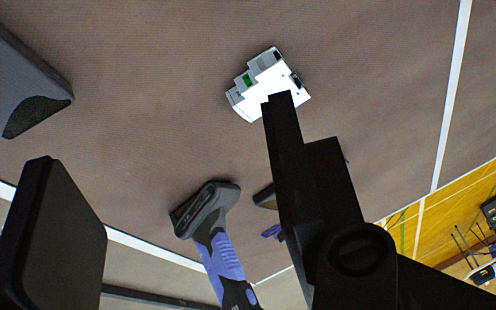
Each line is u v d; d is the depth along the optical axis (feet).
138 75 1.374
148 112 1.539
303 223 0.276
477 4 1.783
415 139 2.755
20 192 0.361
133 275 11.139
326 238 0.276
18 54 1.061
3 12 1.012
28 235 0.331
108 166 1.704
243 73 1.566
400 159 2.943
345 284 0.252
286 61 1.611
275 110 0.353
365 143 2.493
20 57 1.070
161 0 1.178
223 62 1.483
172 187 2.037
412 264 0.271
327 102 1.962
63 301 0.347
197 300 15.541
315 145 0.358
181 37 1.317
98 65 1.275
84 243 0.403
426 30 1.797
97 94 1.369
